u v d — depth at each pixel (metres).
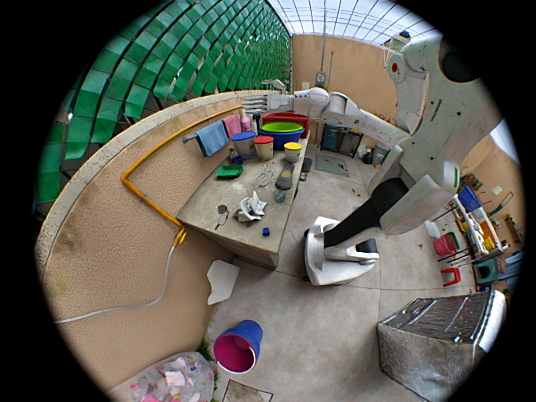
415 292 0.705
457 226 1.027
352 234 0.435
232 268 0.940
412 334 0.276
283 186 0.478
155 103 0.221
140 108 0.134
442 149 0.075
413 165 0.160
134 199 0.228
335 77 1.086
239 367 0.369
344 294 0.864
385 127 0.227
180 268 0.483
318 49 0.710
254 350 0.422
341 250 0.545
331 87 1.277
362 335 0.619
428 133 0.093
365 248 0.670
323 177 1.729
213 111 0.426
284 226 0.388
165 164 0.316
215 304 0.846
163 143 0.263
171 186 0.375
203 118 0.394
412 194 0.168
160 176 0.311
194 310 0.578
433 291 0.623
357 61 0.684
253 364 0.363
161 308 0.331
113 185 0.145
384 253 1.028
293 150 0.519
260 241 0.360
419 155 0.135
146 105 0.190
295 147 0.527
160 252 0.361
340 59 0.763
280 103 0.266
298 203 1.448
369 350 0.515
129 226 0.220
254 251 0.550
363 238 0.421
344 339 0.632
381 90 0.930
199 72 0.233
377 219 0.312
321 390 0.356
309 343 0.654
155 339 0.237
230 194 0.479
